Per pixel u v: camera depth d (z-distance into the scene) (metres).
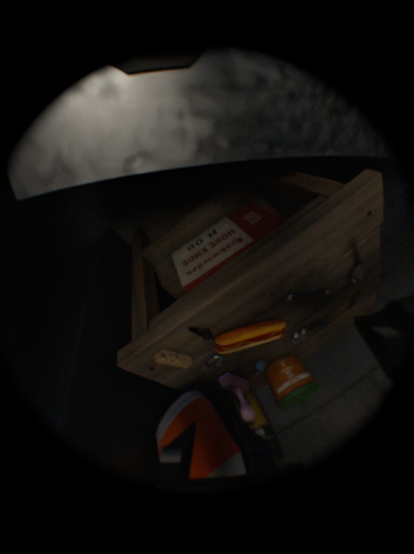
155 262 0.708
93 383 0.323
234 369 0.471
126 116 0.248
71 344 0.361
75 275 0.652
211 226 0.695
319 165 0.979
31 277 0.809
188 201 0.897
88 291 0.481
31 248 0.795
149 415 0.379
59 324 0.462
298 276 0.349
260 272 0.315
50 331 0.471
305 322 0.448
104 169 0.276
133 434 0.317
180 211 0.912
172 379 0.417
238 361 0.454
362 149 0.375
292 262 0.325
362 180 0.292
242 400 0.448
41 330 0.520
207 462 0.249
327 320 0.480
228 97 0.268
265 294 0.349
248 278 0.315
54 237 0.805
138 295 0.513
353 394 0.459
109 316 0.481
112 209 0.820
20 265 0.788
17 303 0.677
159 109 0.254
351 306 0.448
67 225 0.797
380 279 0.594
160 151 0.285
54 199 0.728
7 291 0.665
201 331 0.336
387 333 0.495
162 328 0.339
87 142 0.250
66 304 0.522
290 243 0.302
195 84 0.247
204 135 0.290
